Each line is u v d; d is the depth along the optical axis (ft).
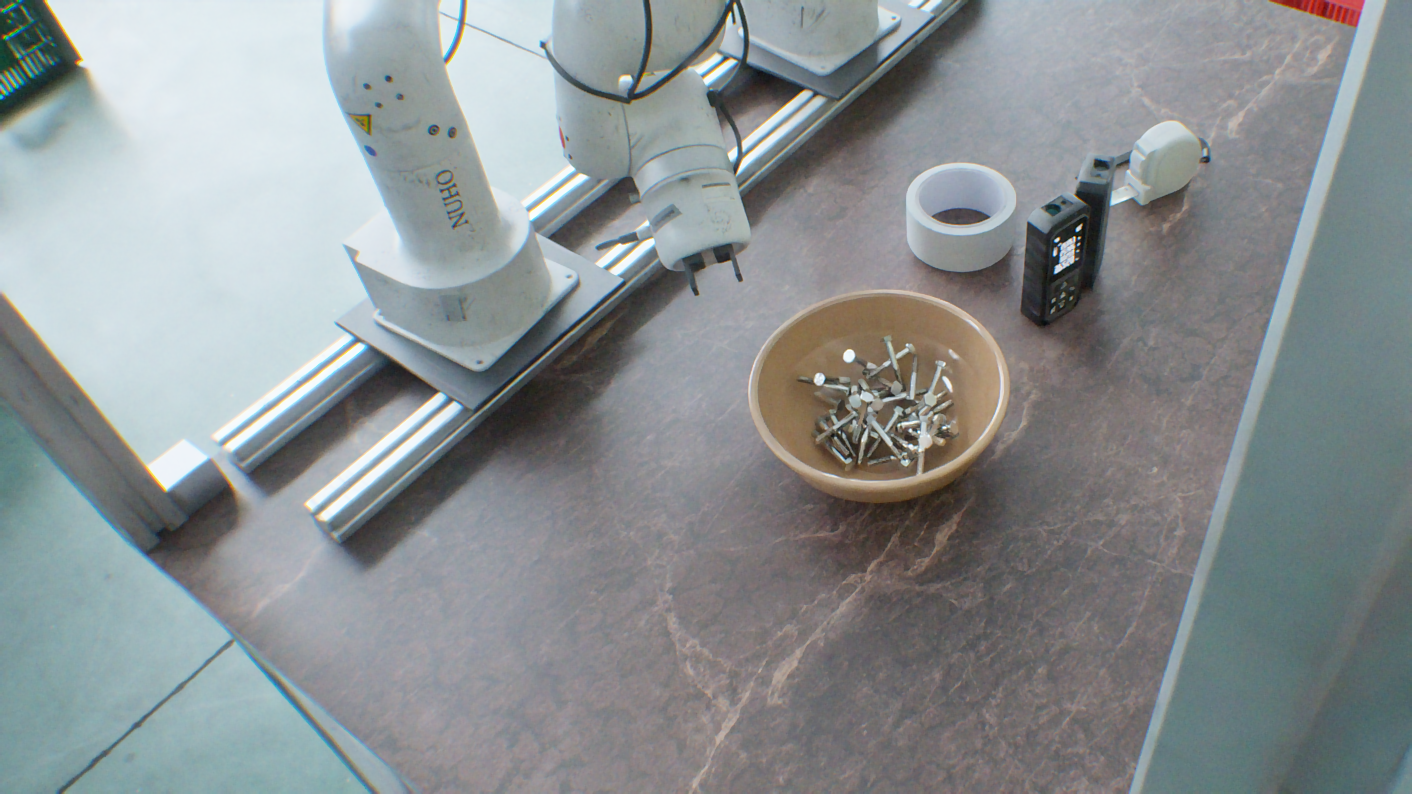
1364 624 0.388
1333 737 0.440
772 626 2.834
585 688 2.749
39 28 8.716
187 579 2.990
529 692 2.749
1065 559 2.921
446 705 2.736
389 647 2.841
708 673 2.761
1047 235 3.145
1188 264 3.572
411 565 2.989
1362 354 0.279
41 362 2.618
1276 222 3.676
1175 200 3.762
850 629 2.820
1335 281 0.270
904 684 2.723
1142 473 3.079
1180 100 4.096
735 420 3.252
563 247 3.560
